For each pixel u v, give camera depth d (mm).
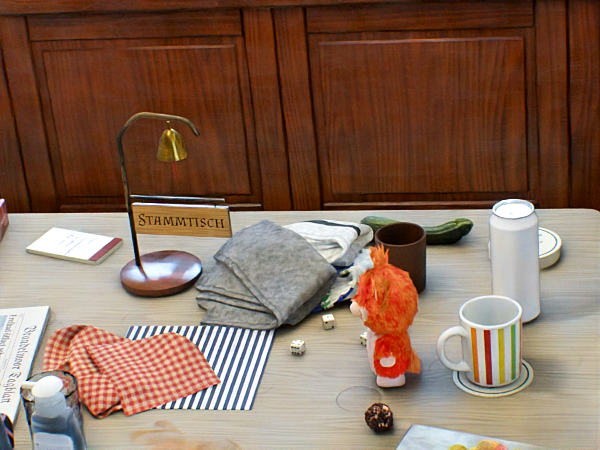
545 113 2947
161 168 3129
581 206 3024
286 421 2014
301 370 2119
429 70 2946
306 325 2222
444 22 2895
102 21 2999
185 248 2462
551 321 2174
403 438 1906
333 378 2094
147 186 3153
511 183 3028
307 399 2055
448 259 2356
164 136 2256
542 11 2856
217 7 2925
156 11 2955
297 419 2016
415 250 2230
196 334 2224
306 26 2943
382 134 3021
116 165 3142
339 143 3044
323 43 2955
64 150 3144
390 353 2005
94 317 2295
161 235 2509
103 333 2190
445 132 2999
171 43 3006
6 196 3211
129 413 2058
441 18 2892
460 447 1859
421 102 2978
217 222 2308
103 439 2015
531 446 1869
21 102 3105
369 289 1999
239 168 3103
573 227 2411
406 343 2048
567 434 1936
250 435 1994
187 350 2132
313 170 3076
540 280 2277
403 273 2025
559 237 2387
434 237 2389
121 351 2146
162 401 2074
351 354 2143
